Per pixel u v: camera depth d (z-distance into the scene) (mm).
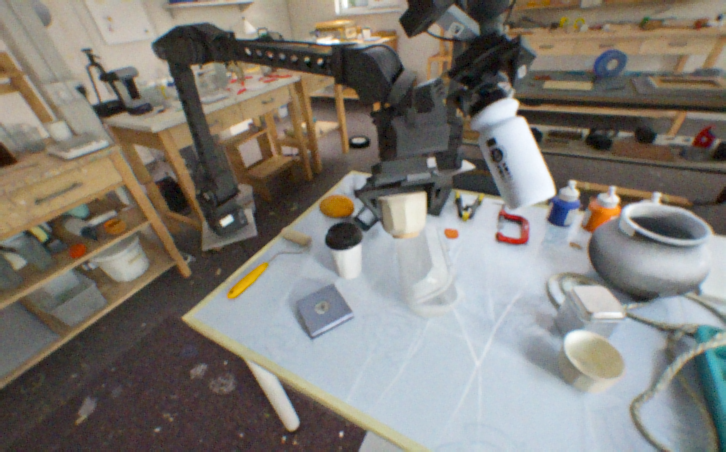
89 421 1237
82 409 1278
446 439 479
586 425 480
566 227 869
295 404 1227
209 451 1119
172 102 1885
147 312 1679
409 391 542
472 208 941
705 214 1973
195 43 564
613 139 2019
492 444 469
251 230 962
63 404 1302
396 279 760
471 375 556
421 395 535
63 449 1162
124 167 1448
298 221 997
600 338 518
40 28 1401
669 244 561
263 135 2587
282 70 2444
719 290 637
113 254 1556
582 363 547
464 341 611
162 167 3097
